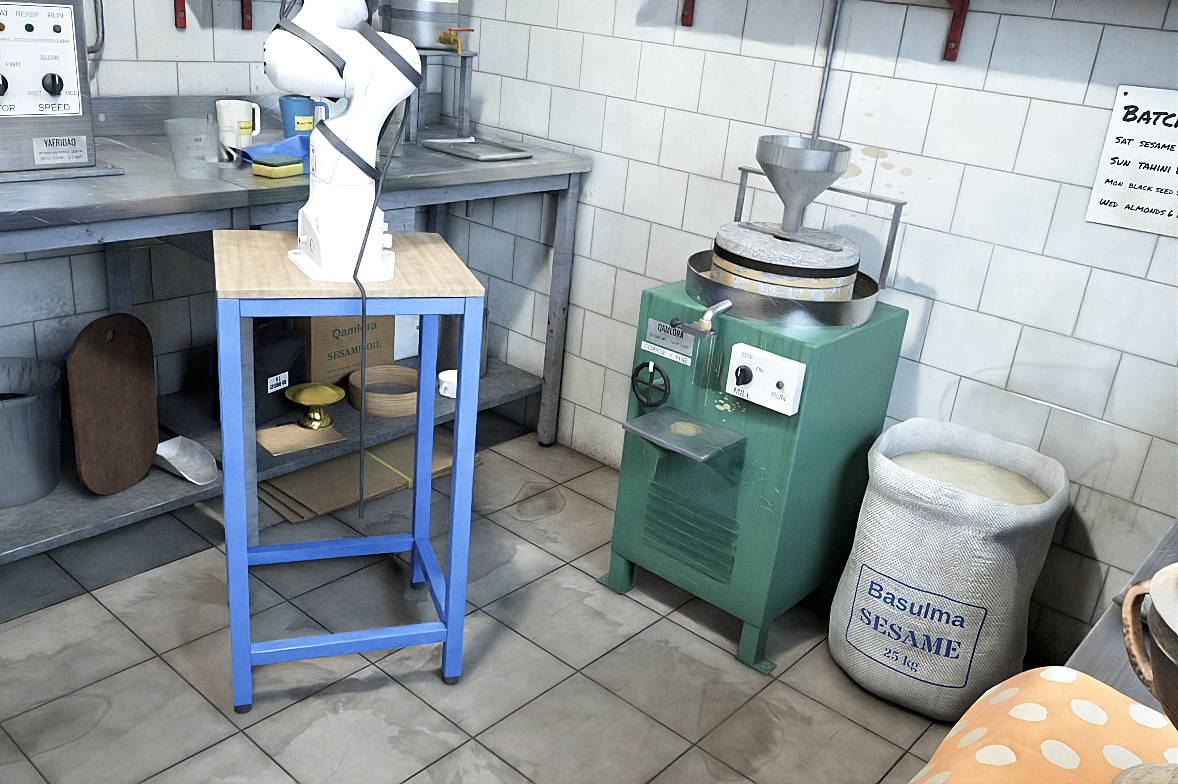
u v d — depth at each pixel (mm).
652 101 2660
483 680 2085
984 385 2255
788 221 2119
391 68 1692
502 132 3035
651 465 2264
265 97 2711
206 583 2305
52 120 1958
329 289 1664
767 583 2128
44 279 2443
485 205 3152
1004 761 679
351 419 2713
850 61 2287
